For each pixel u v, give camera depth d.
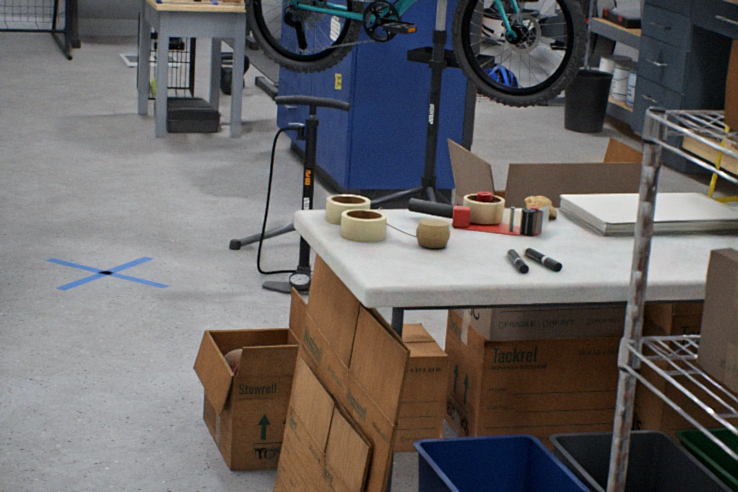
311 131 5.807
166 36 7.988
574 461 4.027
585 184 4.457
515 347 4.547
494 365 4.546
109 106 8.744
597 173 4.455
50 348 5.204
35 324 5.409
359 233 3.772
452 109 6.982
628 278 3.635
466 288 3.513
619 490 2.570
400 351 3.484
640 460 4.248
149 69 8.932
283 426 4.404
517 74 10.453
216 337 4.680
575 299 3.587
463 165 4.581
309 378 3.970
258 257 5.987
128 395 4.869
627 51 9.850
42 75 9.437
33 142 7.853
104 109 8.664
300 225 3.948
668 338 2.549
